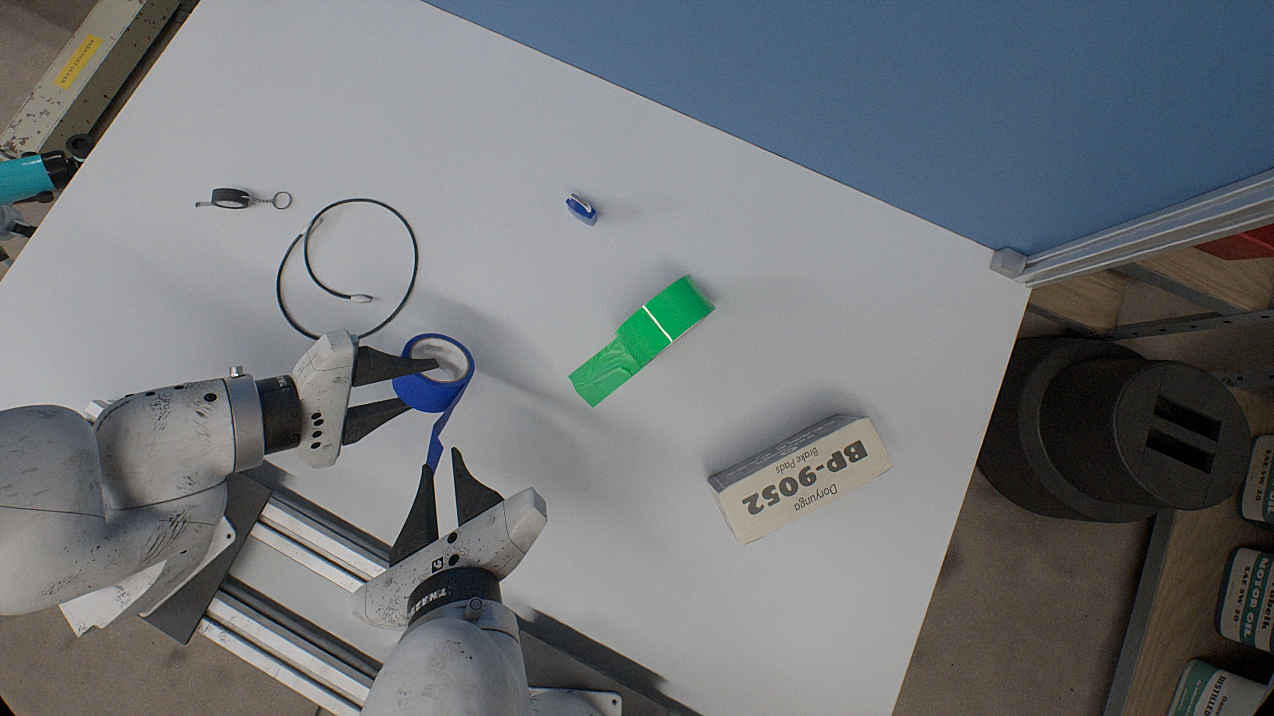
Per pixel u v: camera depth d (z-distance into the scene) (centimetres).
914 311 80.5
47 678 138.4
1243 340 157.1
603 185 85.0
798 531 74.1
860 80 62.5
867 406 77.6
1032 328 158.2
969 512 147.4
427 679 31.4
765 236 83.1
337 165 85.8
